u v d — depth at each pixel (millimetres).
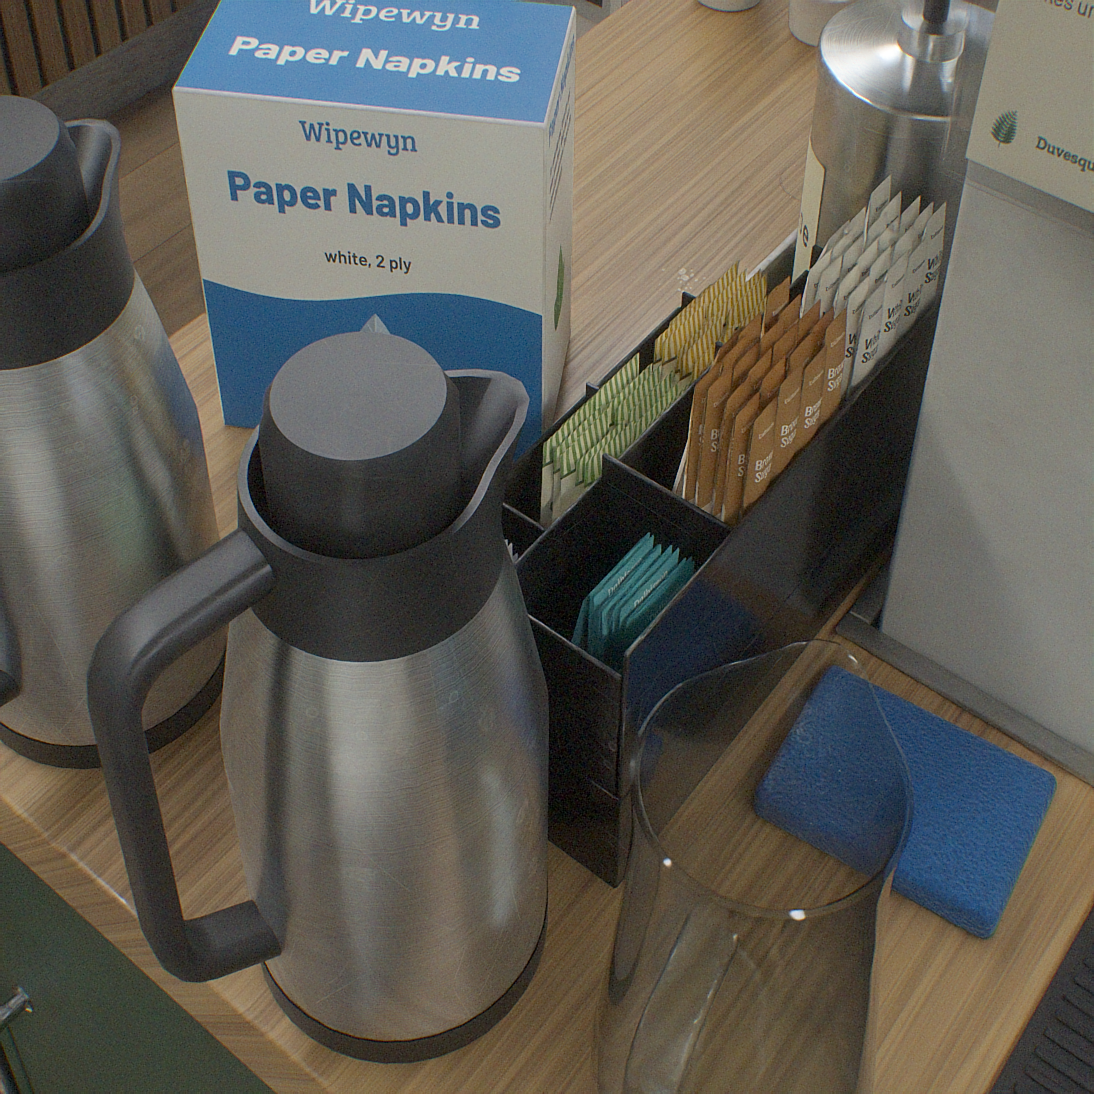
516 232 737
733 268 782
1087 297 591
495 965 590
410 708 498
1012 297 612
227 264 774
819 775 675
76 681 657
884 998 625
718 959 636
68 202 572
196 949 558
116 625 472
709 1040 613
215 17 759
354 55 738
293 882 545
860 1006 623
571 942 640
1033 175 544
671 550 626
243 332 798
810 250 810
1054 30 516
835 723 694
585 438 697
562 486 697
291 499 471
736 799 687
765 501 622
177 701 691
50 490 600
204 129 728
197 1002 647
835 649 743
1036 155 540
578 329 897
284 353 803
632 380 736
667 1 1143
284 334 795
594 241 952
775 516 637
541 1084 600
